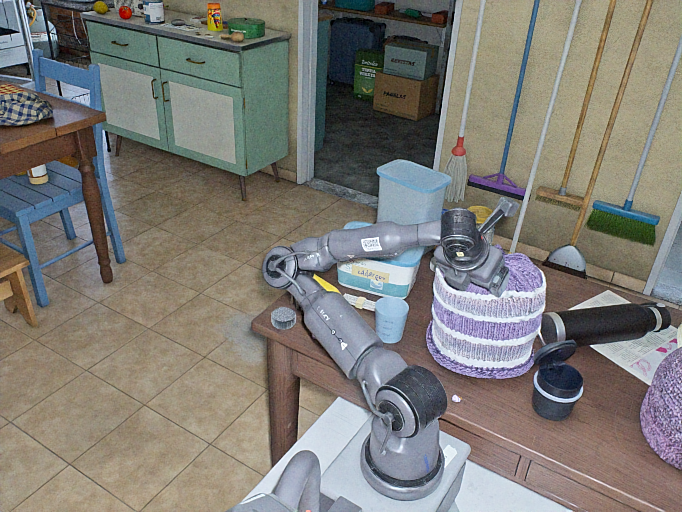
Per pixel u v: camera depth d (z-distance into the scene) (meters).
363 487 0.904
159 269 2.768
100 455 1.875
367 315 1.263
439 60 5.043
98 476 1.810
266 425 2.008
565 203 2.717
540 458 0.973
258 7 3.235
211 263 2.831
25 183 2.453
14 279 2.289
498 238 3.046
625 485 0.927
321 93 3.886
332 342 0.914
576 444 0.992
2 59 4.947
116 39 3.337
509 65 2.661
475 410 1.046
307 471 0.618
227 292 2.639
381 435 0.878
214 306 2.550
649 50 2.351
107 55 3.435
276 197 3.449
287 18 3.168
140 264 2.797
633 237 2.609
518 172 2.850
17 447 1.887
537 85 2.633
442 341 1.129
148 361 2.245
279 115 3.348
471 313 1.054
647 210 2.611
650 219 2.546
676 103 2.379
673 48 2.306
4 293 2.322
